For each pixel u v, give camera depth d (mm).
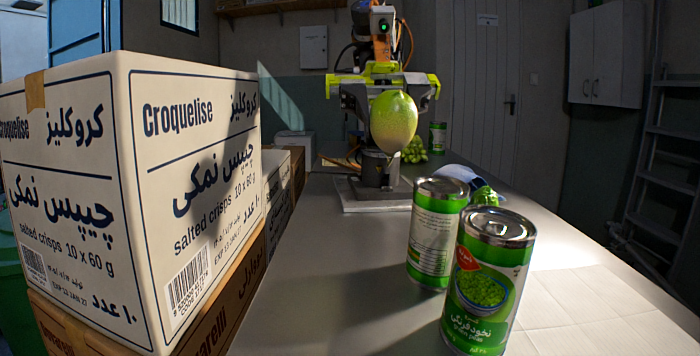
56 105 204
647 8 813
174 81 249
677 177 677
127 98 189
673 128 680
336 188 635
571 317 186
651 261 797
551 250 300
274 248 696
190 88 278
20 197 251
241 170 427
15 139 237
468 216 214
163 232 234
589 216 1364
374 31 378
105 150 193
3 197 2843
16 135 235
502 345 173
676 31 642
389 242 397
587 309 186
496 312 169
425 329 229
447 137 1966
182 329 258
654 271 554
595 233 1287
